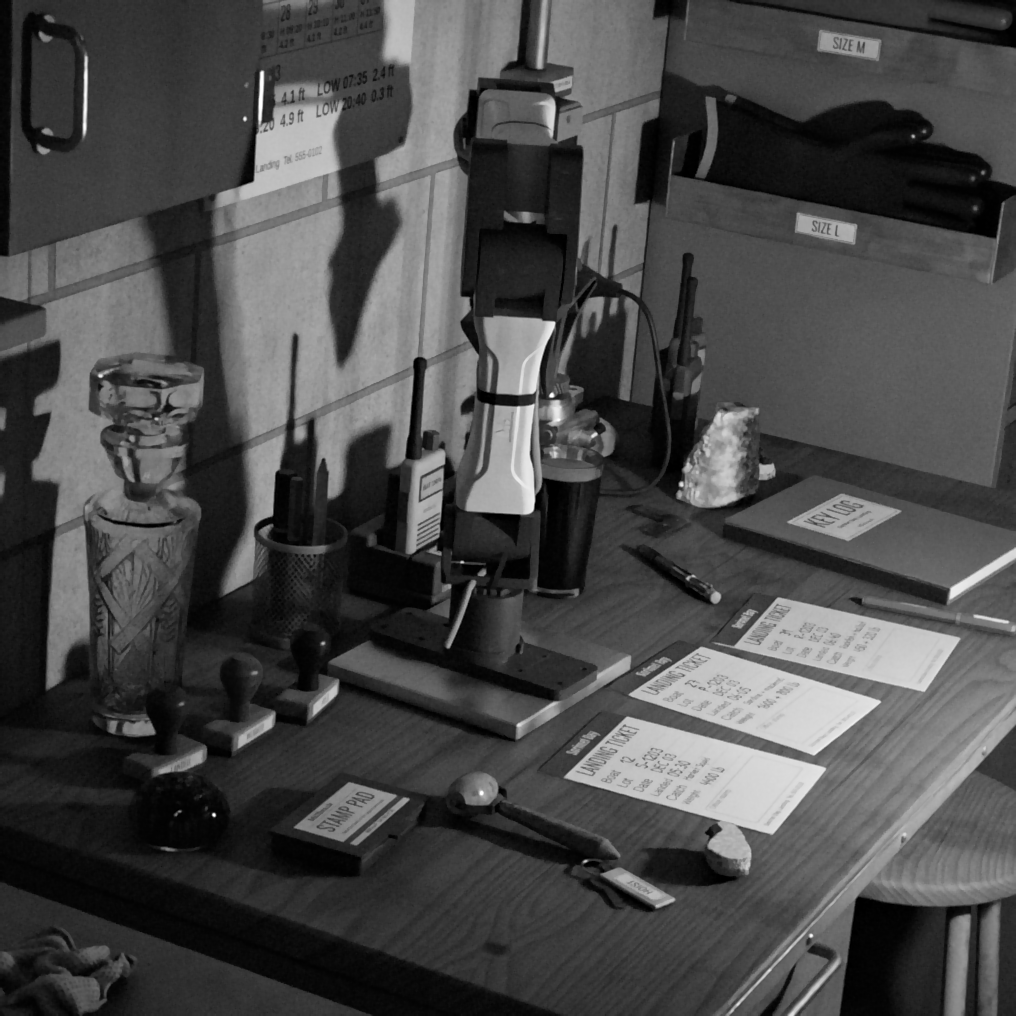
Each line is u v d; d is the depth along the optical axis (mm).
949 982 2647
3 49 1865
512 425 2219
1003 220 2844
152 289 2243
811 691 2362
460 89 2643
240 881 1956
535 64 2721
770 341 3093
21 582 2174
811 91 2986
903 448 3051
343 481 2616
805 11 2887
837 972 2193
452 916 1934
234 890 1943
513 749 2203
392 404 2670
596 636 2440
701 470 2778
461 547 2287
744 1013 1881
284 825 2005
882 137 2887
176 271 2269
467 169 2378
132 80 1998
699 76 3044
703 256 3103
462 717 2239
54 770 2099
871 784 2198
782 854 2068
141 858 1977
